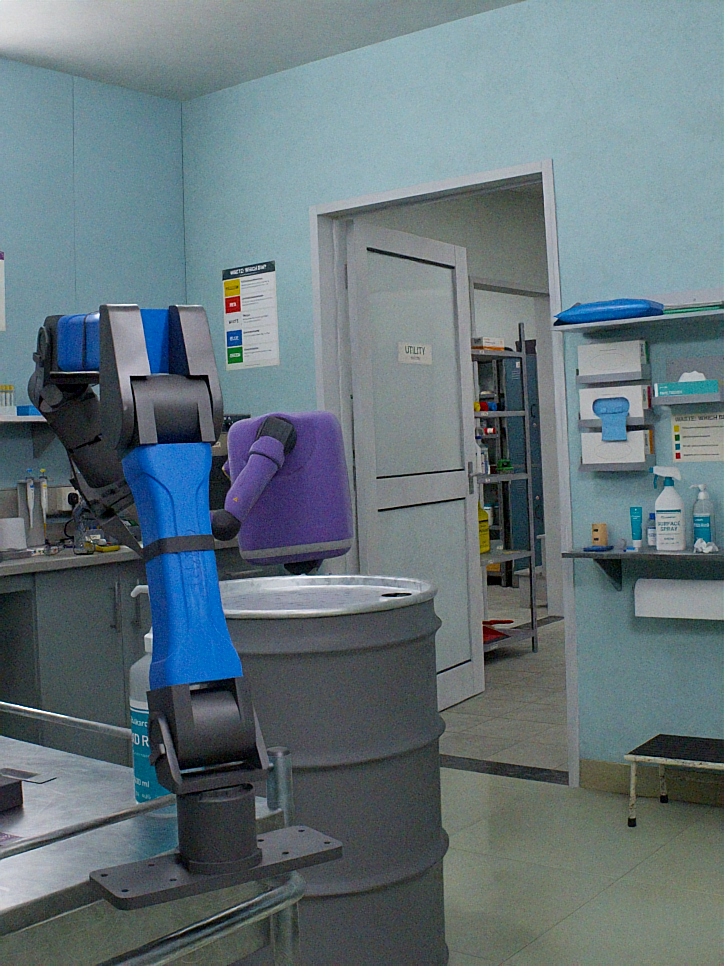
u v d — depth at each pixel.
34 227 4.488
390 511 4.860
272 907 0.955
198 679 0.917
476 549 5.463
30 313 4.449
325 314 4.635
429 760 2.507
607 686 3.819
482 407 6.296
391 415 5.951
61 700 3.706
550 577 7.648
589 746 3.852
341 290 4.724
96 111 4.767
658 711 3.701
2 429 4.312
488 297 9.920
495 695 5.371
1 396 4.153
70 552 3.948
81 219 4.673
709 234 3.636
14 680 3.732
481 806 3.723
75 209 4.652
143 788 1.060
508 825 3.515
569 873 3.074
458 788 3.938
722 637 3.576
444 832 2.632
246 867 0.886
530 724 4.782
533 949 2.601
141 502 0.977
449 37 4.267
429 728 2.511
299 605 2.603
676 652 3.671
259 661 2.358
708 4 3.639
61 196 4.600
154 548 0.954
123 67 4.624
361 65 4.522
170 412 0.978
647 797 3.694
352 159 4.540
